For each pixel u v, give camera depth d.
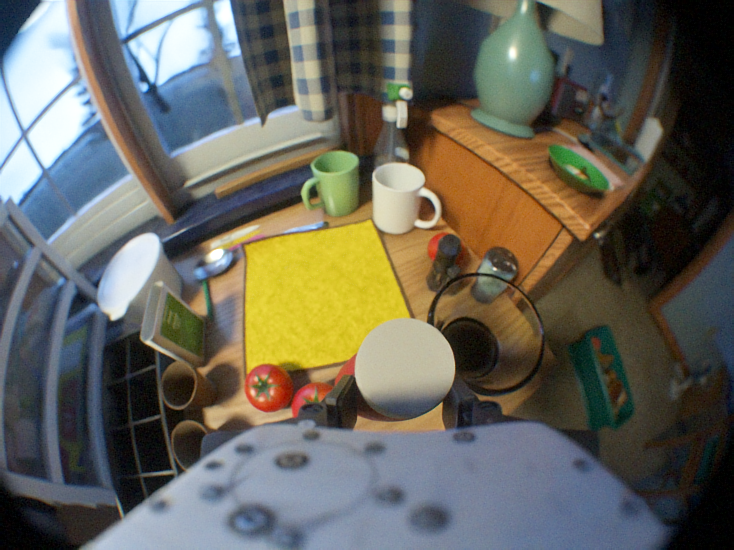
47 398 0.109
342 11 0.242
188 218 0.414
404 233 0.410
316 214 0.451
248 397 0.228
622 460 0.454
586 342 0.748
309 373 0.282
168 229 0.402
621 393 0.551
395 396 0.104
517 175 0.266
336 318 0.322
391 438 0.056
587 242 0.422
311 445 0.052
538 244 0.289
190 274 0.385
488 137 0.309
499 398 0.244
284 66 0.281
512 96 0.258
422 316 0.319
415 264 0.370
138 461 0.157
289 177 0.459
